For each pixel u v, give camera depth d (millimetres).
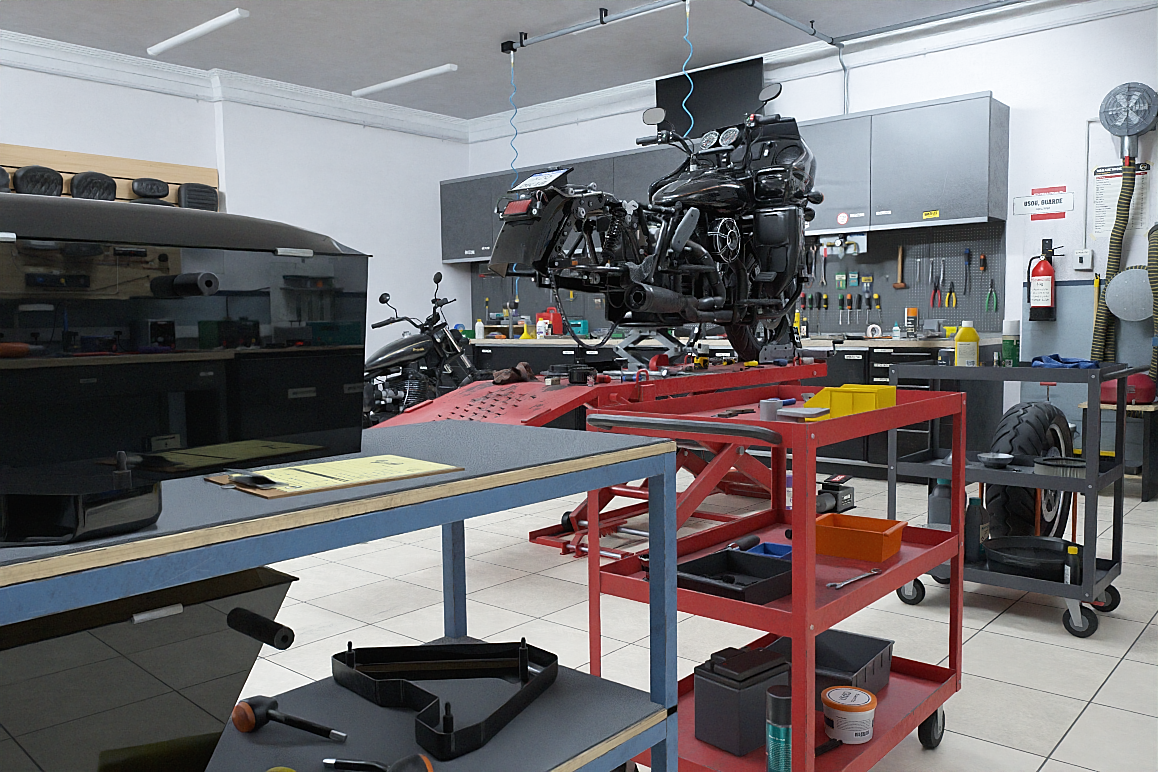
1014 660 2773
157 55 6766
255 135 7498
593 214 4220
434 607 3370
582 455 1194
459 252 8846
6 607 693
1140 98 5293
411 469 1071
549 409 3427
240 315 1105
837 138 6296
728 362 5155
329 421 1207
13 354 919
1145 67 5444
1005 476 3045
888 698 2183
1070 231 5761
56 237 943
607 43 6632
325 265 1193
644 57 7001
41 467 943
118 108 6801
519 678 1465
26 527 749
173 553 788
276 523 860
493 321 8511
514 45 6399
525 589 3579
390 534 961
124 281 1000
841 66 6658
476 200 8646
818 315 6877
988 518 3409
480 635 3063
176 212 1072
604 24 6083
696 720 1984
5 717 877
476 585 3643
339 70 7238
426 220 8864
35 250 931
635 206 4099
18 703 885
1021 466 3382
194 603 1006
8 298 914
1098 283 5647
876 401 1880
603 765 1246
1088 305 5723
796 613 1629
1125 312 5414
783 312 4745
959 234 6176
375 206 8412
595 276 4291
